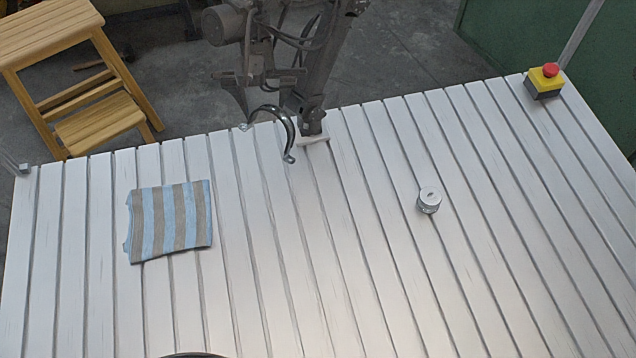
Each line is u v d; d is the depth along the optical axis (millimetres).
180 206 1079
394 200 1093
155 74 2493
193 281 992
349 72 2492
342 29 978
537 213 1073
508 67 2342
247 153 1167
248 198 1098
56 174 1137
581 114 1226
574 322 941
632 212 1072
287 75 858
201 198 1084
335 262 1025
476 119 1219
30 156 2216
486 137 1188
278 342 925
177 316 953
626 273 998
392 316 950
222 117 2334
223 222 1065
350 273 999
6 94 2425
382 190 1107
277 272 1001
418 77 2470
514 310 955
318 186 1114
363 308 959
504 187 1110
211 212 1077
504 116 1232
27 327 955
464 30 2503
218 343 924
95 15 1850
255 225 1061
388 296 972
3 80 2477
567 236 1041
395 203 1089
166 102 2389
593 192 1101
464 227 1055
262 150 1171
